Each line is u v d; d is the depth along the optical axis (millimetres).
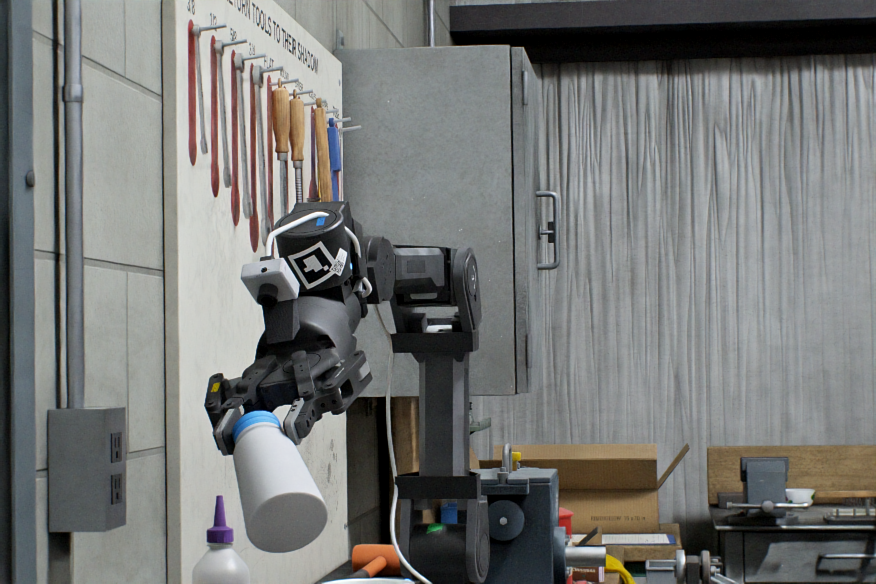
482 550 1996
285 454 1442
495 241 3423
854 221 5549
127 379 2091
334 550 3287
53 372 1835
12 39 1332
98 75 2001
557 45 5651
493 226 3424
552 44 5653
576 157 5644
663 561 3178
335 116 3372
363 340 3444
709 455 5342
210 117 2421
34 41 1796
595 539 4538
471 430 4361
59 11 1873
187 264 2289
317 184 3182
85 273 1944
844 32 5559
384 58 3454
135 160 2139
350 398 1517
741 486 5330
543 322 5639
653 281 5613
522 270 3418
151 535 2179
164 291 2255
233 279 2537
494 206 3425
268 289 1540
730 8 5413
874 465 5291
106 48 2032
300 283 1618
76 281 1842
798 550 4693
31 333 1360
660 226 5616
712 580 3061
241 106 2549
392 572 3144
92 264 1968
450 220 3433
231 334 2519
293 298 1557
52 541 1823
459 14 5498
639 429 5604
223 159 2431
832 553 4683
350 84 3460
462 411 2006
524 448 5447
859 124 5557
